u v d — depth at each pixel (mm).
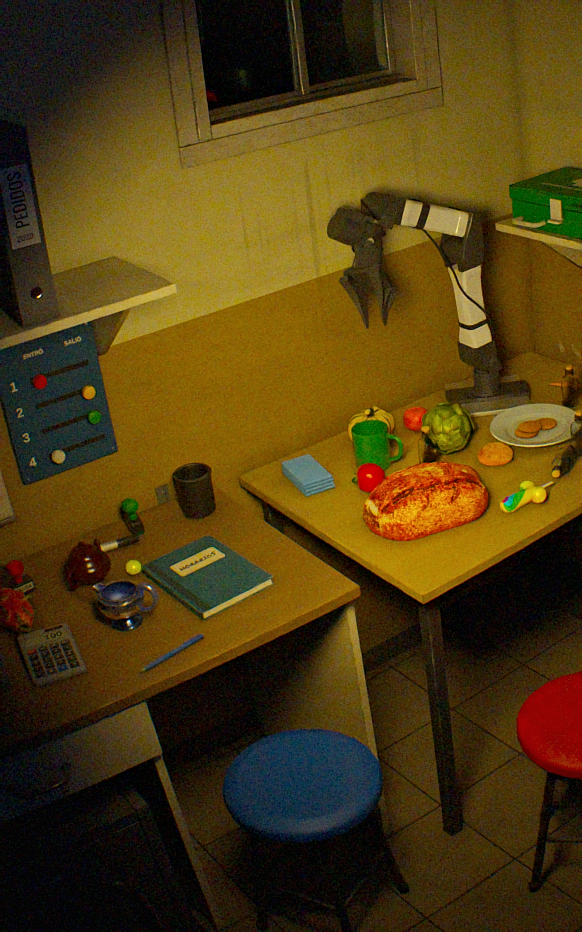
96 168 2023
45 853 1591
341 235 2236
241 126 2197
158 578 1926
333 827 1661
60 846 1609
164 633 1784
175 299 2185
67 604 1879
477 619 2907
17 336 1697
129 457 2176
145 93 2060
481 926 1840
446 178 2588
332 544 2067
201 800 2266
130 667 1690
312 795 1728
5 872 1542
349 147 2393
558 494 2134
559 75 2561
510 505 2071
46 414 2023
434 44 2479
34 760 1526
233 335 2289
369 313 2513
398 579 1904
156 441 2211
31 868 1577
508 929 1823
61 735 1546
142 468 2200
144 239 2116
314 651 2091
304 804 1706
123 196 2070
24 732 1519
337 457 2383
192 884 1870
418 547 2001
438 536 2032
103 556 1961
